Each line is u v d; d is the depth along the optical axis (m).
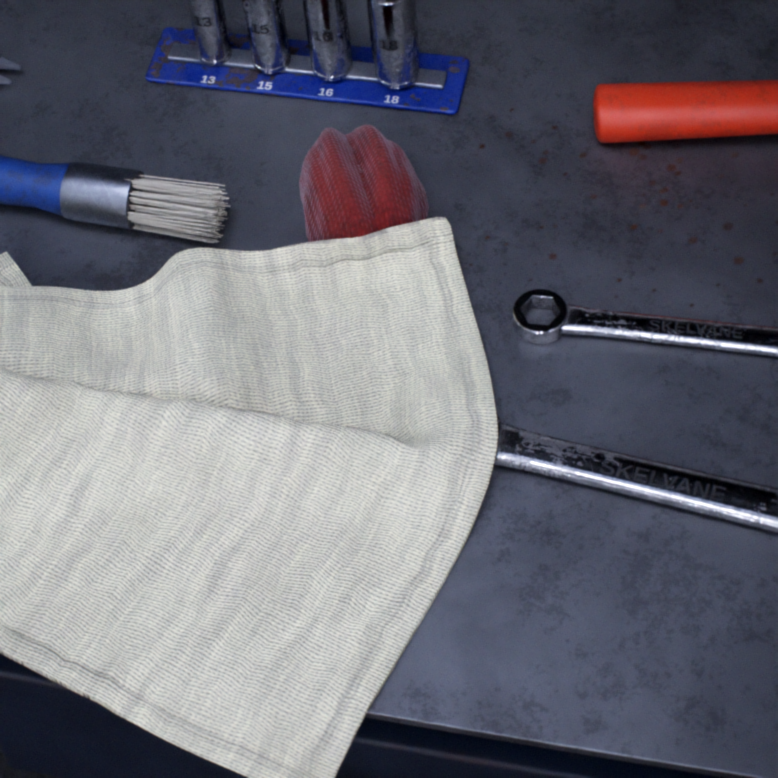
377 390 0.950
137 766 1.026
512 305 0.975
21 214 1.043
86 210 1.014
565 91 1.051
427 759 0.929
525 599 0.881
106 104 1.082
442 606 0.884
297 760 0.863
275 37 1.052
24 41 1.117
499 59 1.070
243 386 0.936
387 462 0.906
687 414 0.927
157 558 0.909
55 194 1.017
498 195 1.015
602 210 1.002
